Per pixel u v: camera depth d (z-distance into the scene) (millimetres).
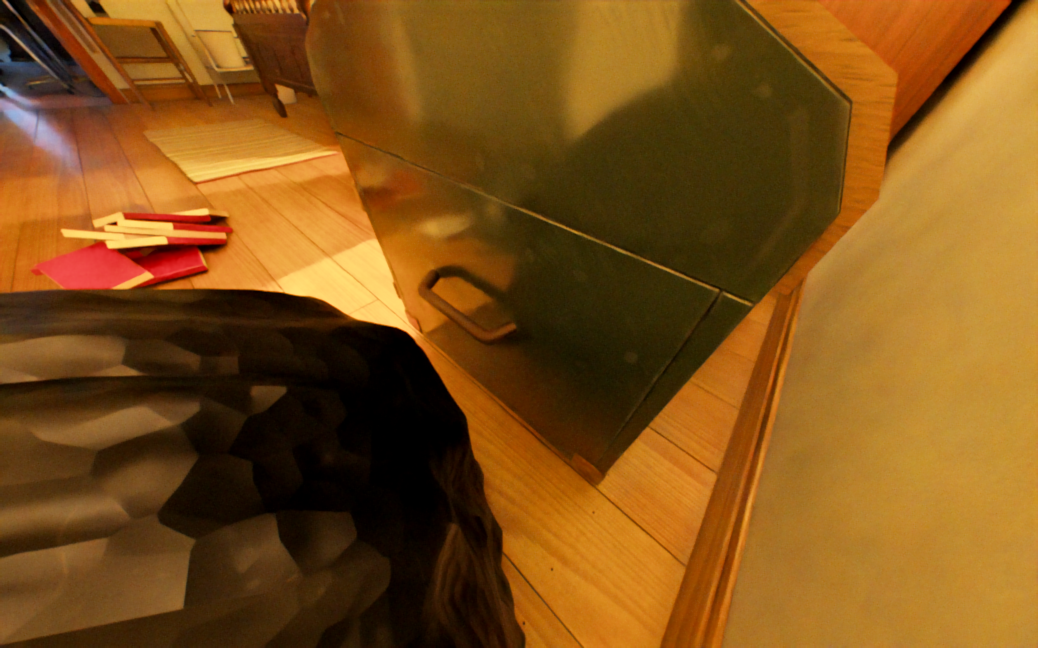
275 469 90
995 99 372
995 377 176
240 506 77
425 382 221
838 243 591
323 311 183
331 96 285
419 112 211
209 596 62
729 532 312
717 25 92
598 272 181
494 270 261
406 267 412
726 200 116
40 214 905
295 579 73
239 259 768
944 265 274
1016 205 240
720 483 395
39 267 607
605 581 333
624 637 302
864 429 243
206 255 776
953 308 235
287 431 97
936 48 513
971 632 125
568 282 204
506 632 153
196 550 65
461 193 231
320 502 90
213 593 63
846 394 290
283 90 2282
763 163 103
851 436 252
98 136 1527
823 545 213
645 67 110
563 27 121
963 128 403
